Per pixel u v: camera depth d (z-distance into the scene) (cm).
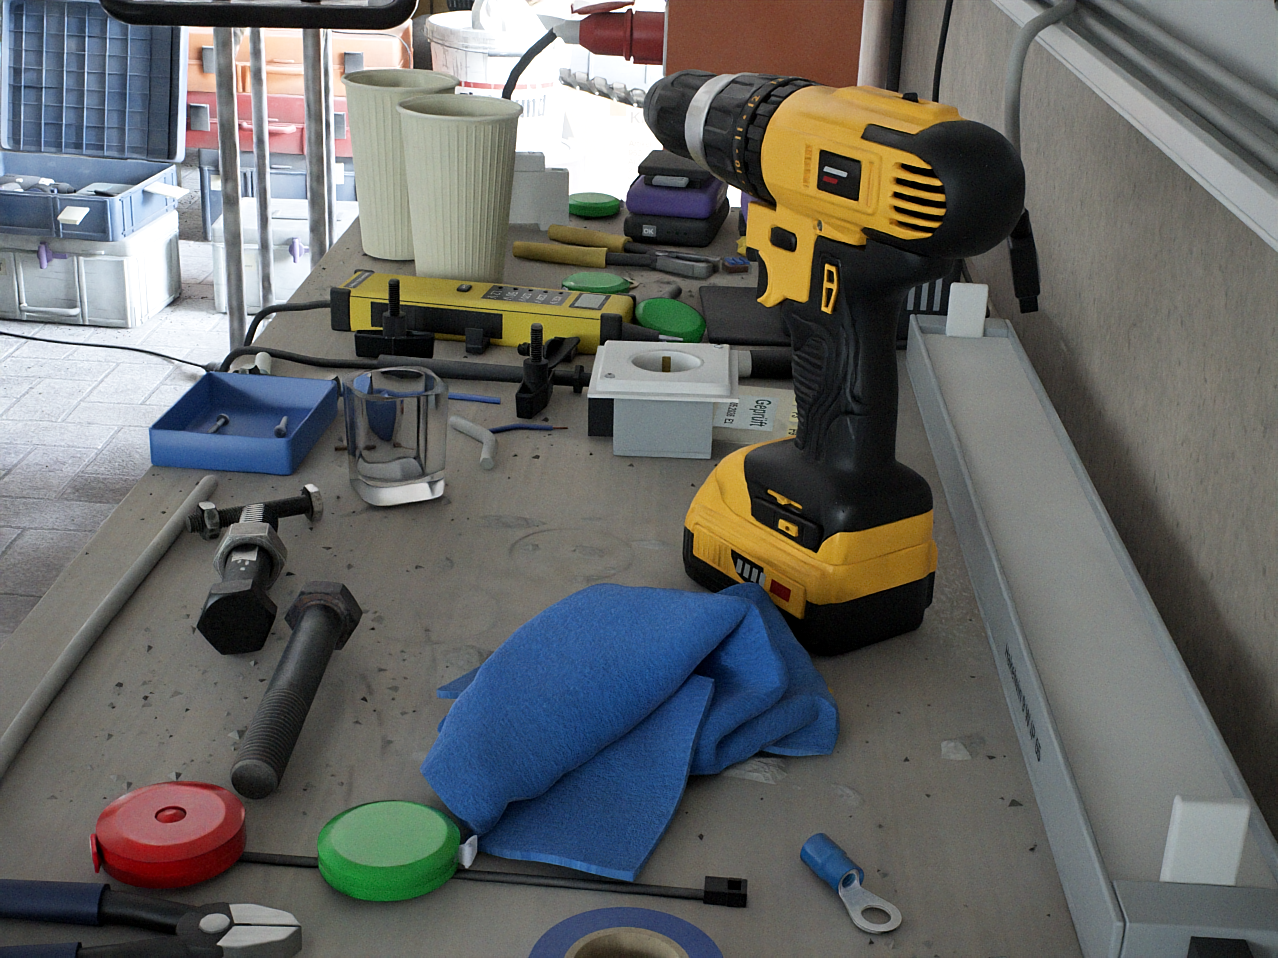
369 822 61.8
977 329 112.9
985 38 156.5
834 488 75.9
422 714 71.9
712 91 78.4
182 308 409.3
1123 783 63.5
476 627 79.3
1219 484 80.5
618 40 224.5
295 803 65.5
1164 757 65.3
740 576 80.3
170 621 78.7
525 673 68.6
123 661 75.1
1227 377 80.2
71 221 373.4
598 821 64.0
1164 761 65.1
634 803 65.2
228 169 230.5
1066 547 82.9
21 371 364.1
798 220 75.4
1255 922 55.0
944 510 94.2
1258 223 58.0
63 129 414.2
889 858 63.7
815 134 72.1
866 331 74.3
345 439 100.3
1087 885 58.5
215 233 398.6
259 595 74.9
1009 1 109.1
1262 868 58.8
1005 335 113.6
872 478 76.3
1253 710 74.0
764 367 112.2
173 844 59.7
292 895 60.2
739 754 68.1
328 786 66.7
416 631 78.7
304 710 68.7
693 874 62.3
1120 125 103.6
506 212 125.3
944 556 88.6
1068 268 116.0
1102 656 72.7
